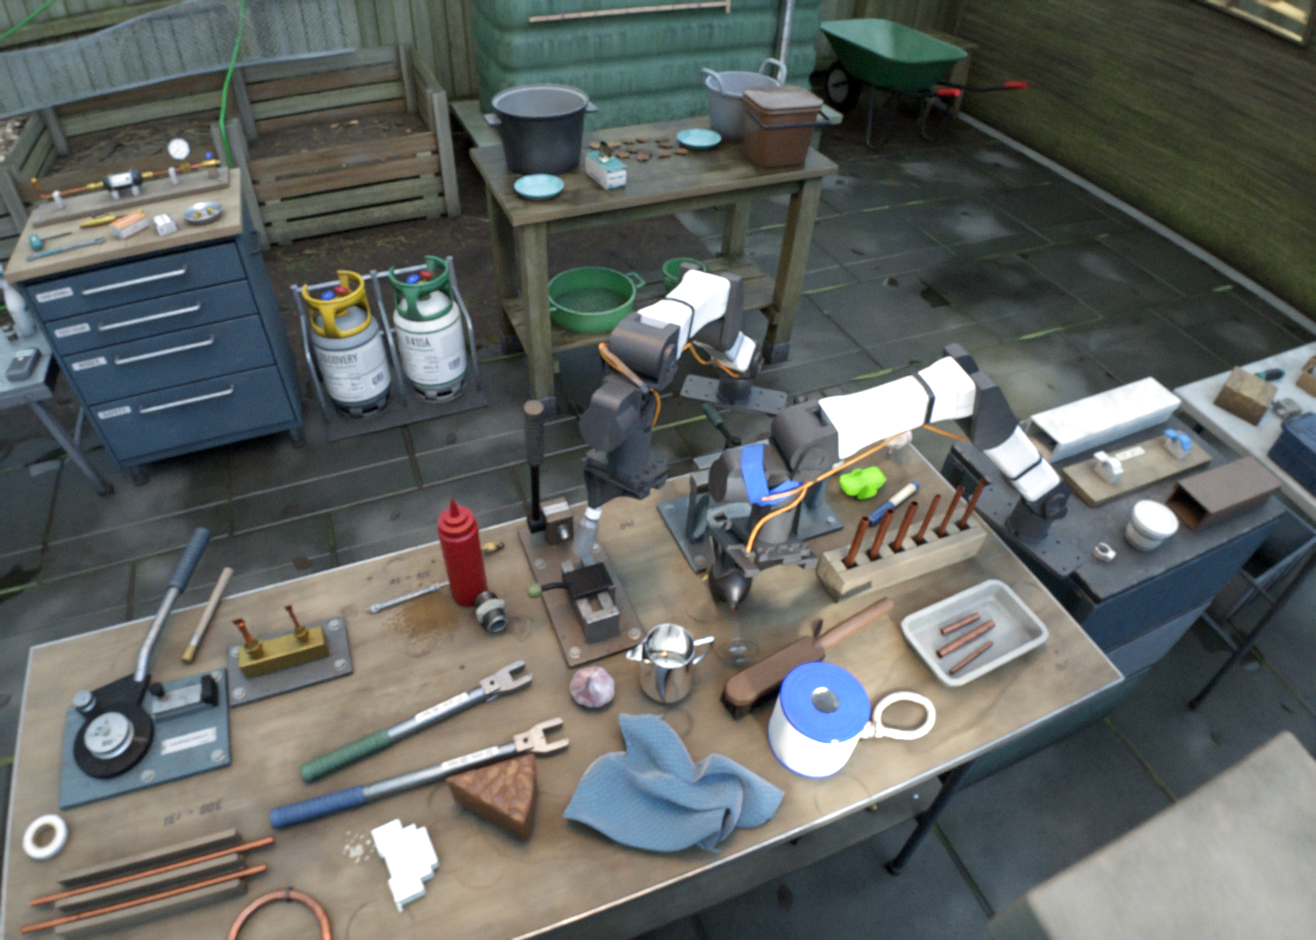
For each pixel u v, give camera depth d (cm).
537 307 243.6
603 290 290.2
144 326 214.5
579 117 229.9
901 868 160.4
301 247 368.8
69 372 215.5
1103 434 142.0
